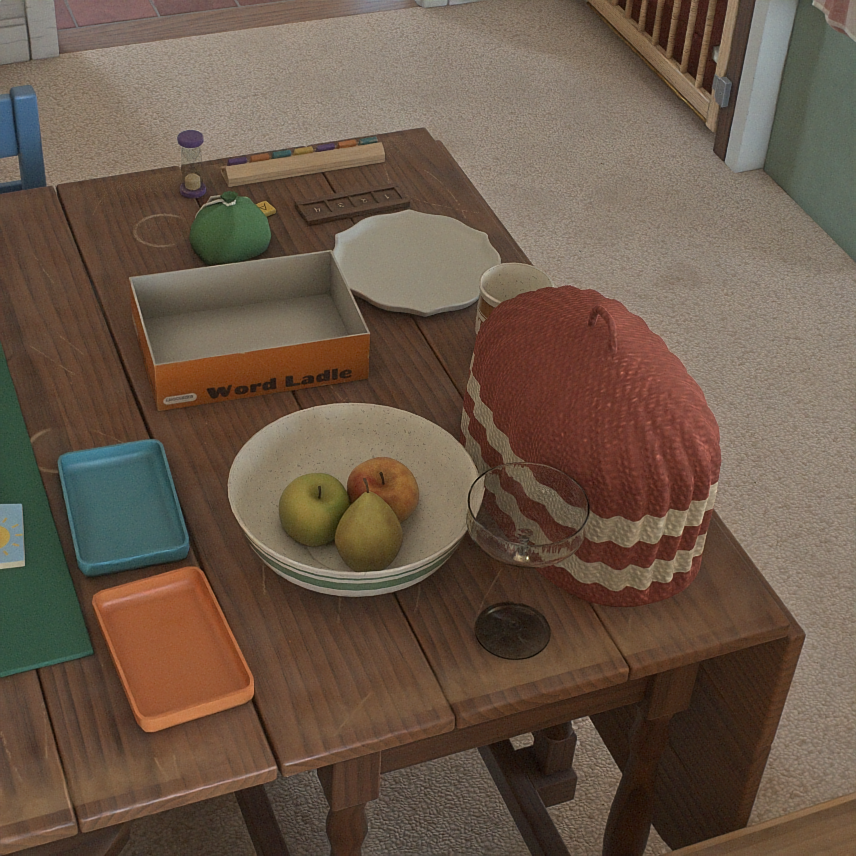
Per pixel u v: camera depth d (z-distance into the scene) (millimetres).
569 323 1505
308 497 1485
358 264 1881
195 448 1632
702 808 1767
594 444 1420
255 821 1997
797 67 3326
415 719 1380
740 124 3455
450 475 1549
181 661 1411
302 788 2214
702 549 1519
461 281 1865
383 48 3879
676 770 1812
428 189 2027
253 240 1868
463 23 4003
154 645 1424
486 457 1557
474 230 1927
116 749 1340
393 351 1770
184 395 1669
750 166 3523
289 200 1992
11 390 1678
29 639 1419
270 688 1398
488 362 1527
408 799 2210
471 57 3867
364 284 1851
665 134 3634
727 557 1551
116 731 1354
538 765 2086
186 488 1586
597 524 1436
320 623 1459
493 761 2103
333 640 1444
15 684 1387
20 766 1322
